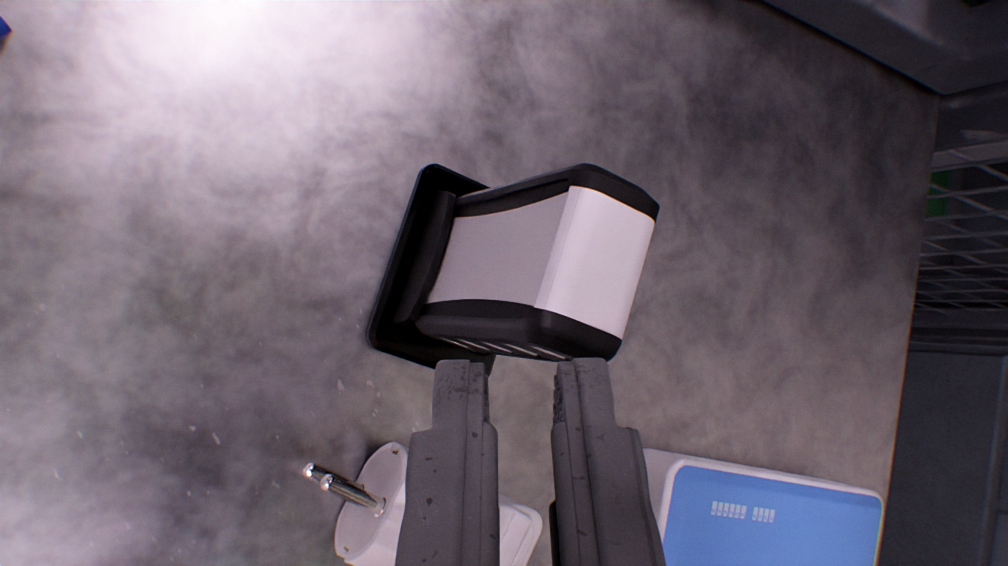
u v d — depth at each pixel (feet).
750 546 0.972
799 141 1.137
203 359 0.774
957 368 3.759
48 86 0.715
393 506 0.743
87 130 0.729
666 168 1.029
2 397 0.698
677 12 1.039
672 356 1.032
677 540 0.922
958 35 1.137
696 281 1.051
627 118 1.002
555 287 0.621
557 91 0.956
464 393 0.554
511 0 0.928
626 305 0.646
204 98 0.776
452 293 0.775
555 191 0.665
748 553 0.970
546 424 0.947
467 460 0.505
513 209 0.722
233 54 0.788
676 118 1.037
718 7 1.070
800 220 1.137
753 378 1.095
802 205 1.139
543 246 0.651
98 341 0.733
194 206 0.771
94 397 0.731
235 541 0.787
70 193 0.723
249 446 0.794
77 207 0.725
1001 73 1.165
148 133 0.753
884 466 1.217
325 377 0.828
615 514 0.465
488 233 0.751
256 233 0.798
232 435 0.786
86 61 0.729
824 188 1.159
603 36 0.986
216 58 0.781
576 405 0.545
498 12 0.921
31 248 0.709
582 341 0.628
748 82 1.094
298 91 0.817
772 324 1.112
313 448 0.822
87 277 0.729
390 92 0.861
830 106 1.166
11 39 0.702
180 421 0.765
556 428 0.531
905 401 3.957
